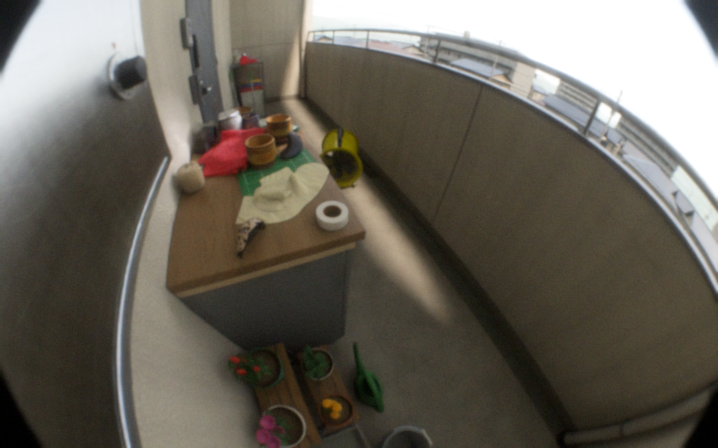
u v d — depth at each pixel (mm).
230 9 2143
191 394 266
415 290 1339
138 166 123
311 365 686
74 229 51
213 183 563
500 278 1122
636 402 290
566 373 716
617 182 468
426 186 1553
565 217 712
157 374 206
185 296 379
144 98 128
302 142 711
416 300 1291
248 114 769
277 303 555
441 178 1391
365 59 1738
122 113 95
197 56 682
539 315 895
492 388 911
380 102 1758
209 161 603
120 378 52
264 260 414
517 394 867
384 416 828
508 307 1091
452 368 1006
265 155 583
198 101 728
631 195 423
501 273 1110
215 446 231
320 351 789
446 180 1354
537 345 908
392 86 1543
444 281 1398
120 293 81
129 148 109
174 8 372
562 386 727
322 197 555
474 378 960
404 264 1469
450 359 1042
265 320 595
